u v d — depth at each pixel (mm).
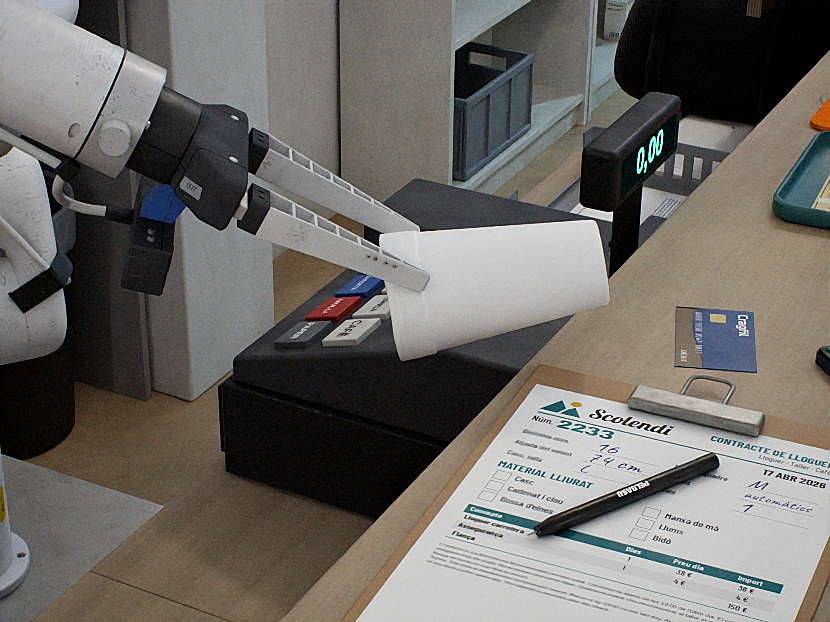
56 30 1075
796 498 1046
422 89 3900
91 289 3347
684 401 1125
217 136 1114
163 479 3169
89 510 1794
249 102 3332
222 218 1072
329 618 949
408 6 3830
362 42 3924
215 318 3403
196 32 3120
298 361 1550
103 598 1483
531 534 1004
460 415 1489
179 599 1482
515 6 4086
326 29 3916
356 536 1563
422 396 1500
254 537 1561
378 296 1620
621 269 1315
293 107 3866
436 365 1479
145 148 1096
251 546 1549
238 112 1179
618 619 944
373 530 1020
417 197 1790
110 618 1460
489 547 1000
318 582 977
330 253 1104
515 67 4198
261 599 1483
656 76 2468
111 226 3255
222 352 3456
